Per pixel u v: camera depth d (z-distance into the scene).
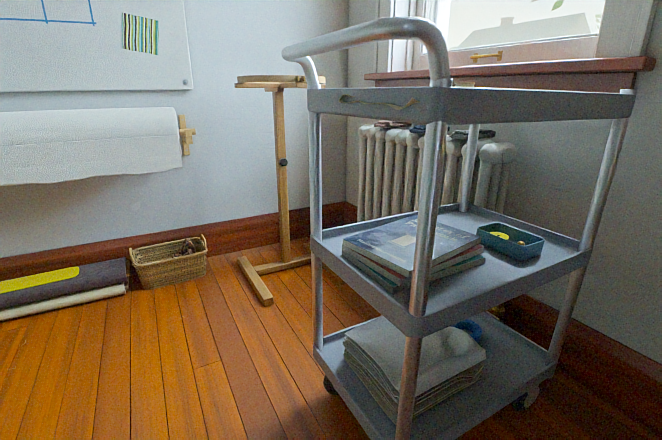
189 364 1.012
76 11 1.149
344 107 0.533
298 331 1.161
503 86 1.004
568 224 0.925
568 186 0.908
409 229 0.724
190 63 1.376
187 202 1.569
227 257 1.680
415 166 1.235
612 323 0.864
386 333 0.815
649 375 0.792
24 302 1.184
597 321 0.897
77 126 1.096
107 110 1.167
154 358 1.032
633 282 0.809
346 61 1.731
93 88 1.243
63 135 1.077
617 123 0.603
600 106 0.531
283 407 0.875
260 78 1.109
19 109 1.179
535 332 1.044
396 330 0.826
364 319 1.226
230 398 0.899
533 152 0.977
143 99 1.358
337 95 0.545
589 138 0.843
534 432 0.805
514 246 0.677
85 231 1.402
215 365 1.010
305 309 1.280
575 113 0.501
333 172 1.900
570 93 0.480
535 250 0.685
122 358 1.029
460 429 0.647
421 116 0.390
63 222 1.353
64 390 0.912
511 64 0.929
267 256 1.693
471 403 0.711
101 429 0.804
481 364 0.769
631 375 0.825
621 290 0.835
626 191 0.792
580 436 0.791
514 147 0.942
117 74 1.265
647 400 0.801
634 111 0.752
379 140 1.328
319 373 0.985
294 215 1.847
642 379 0.804
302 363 1.022
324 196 1.921
